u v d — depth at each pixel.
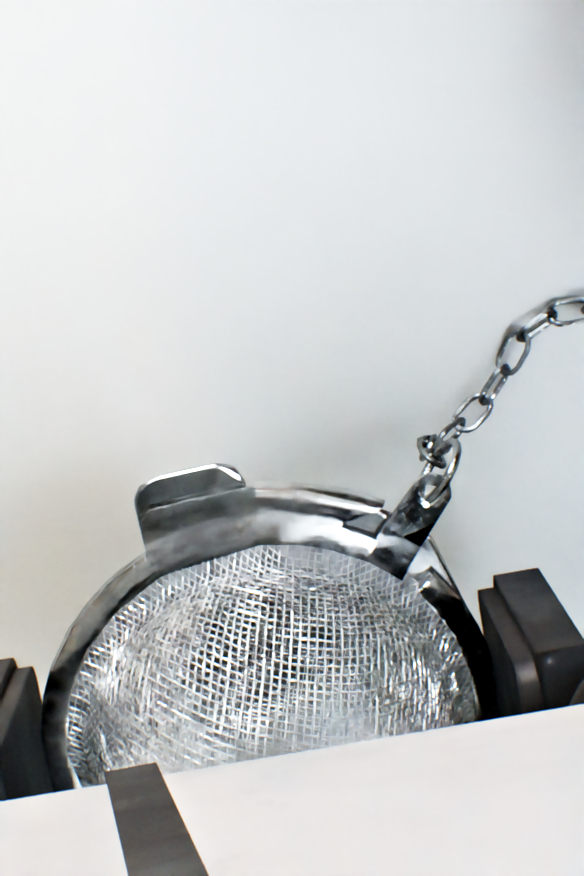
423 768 0.156
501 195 0.246
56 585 0.259
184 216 0.244
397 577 0.234
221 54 0.238
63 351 0.249
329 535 0.232
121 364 0.250
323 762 0.165
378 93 0.241
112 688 0.229
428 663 0.249
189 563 0.232
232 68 0.239
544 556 0.263
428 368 0.253
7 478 0.254
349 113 0.242
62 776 0.240
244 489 0.230
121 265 0.246
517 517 0.261
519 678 0.209
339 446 0.256
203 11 0.236
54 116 0.239
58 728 0.238
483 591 0.242
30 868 0.145
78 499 0.256
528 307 0.251
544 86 0.242
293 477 0.257
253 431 0.254
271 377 0.252
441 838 0.136
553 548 0.263
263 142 0.242
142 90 0.239
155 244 0.245
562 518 0.261
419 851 0.134
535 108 0.243
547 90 0.242
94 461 0.254
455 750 0.161
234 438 0.254
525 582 0.237
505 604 0.234
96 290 0.247
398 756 0.162
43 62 0.237
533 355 0.253
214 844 0.143
